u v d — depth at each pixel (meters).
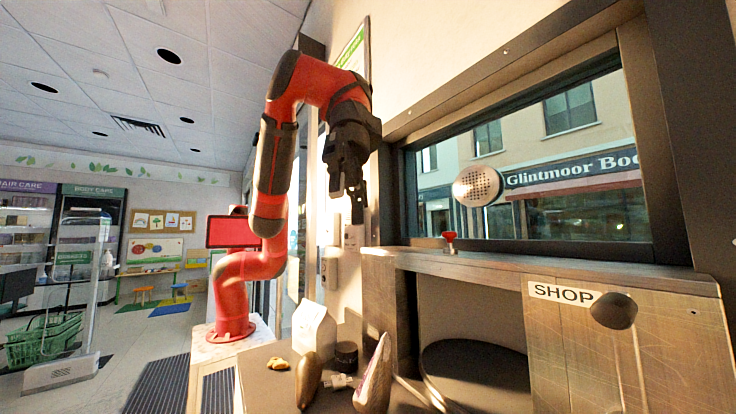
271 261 0.888
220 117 2.873
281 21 1.561
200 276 4.700
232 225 0.993
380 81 0.734
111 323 2.914
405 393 0.458
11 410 1.484
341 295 0.879
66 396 1.609
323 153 0.280
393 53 0.684
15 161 3.496
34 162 3.601
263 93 2.366
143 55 1.854
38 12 1.491
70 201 3.741
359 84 0.403
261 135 0.451
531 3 0.375
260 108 2.651
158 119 2.895
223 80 2.161
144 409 1.482
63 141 3.569
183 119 2.885
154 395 1.609
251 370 0.538
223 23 1.574
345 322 0.812
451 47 0.506
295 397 0.449
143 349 2.257
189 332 2.639
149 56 1.864
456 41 0.495
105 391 1.658
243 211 1.013
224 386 1.702
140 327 2.786
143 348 2.276
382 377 0.397
